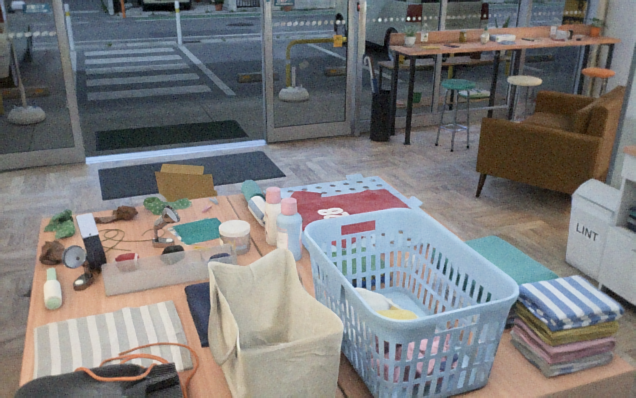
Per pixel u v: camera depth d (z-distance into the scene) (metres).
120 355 1.567
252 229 2.291
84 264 1.876
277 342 1.624
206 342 1.615
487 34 6.012
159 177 4.305
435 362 1.345
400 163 5.354
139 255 2.096
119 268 1.973
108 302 1.818
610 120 4.014
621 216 3.156
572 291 1.544
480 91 6.897
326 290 1.584
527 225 4.162
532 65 9.854
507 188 4.802
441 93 7.932
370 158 5.479
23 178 4.989
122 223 2.338
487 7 9.343
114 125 6.478
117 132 6.207
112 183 4.867
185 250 2.131
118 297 1.844
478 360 1.520
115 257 2.082
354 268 1.909
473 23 9.347
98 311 1.773
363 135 6.150
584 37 6.360
